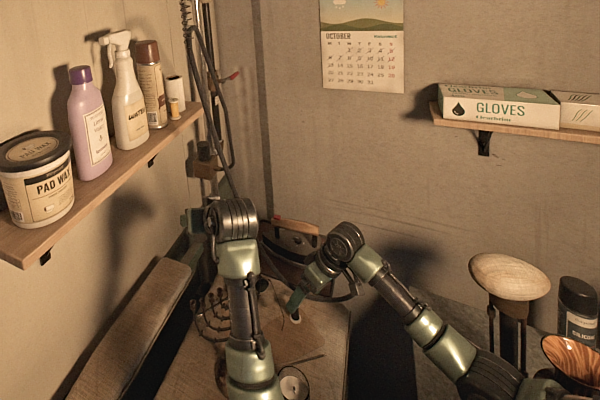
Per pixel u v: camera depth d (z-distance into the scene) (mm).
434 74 1171
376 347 1459
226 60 1538
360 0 1231
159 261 1064
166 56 1194
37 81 761
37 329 757
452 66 1142
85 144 741
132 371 792
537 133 956
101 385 767
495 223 1173
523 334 892
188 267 1032
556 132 939
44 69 776
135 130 873
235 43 1501
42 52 772
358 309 1464
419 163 1245
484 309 1241
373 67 1252
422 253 1300
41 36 771
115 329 877
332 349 945
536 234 1128
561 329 971
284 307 1065
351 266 856
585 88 1008
